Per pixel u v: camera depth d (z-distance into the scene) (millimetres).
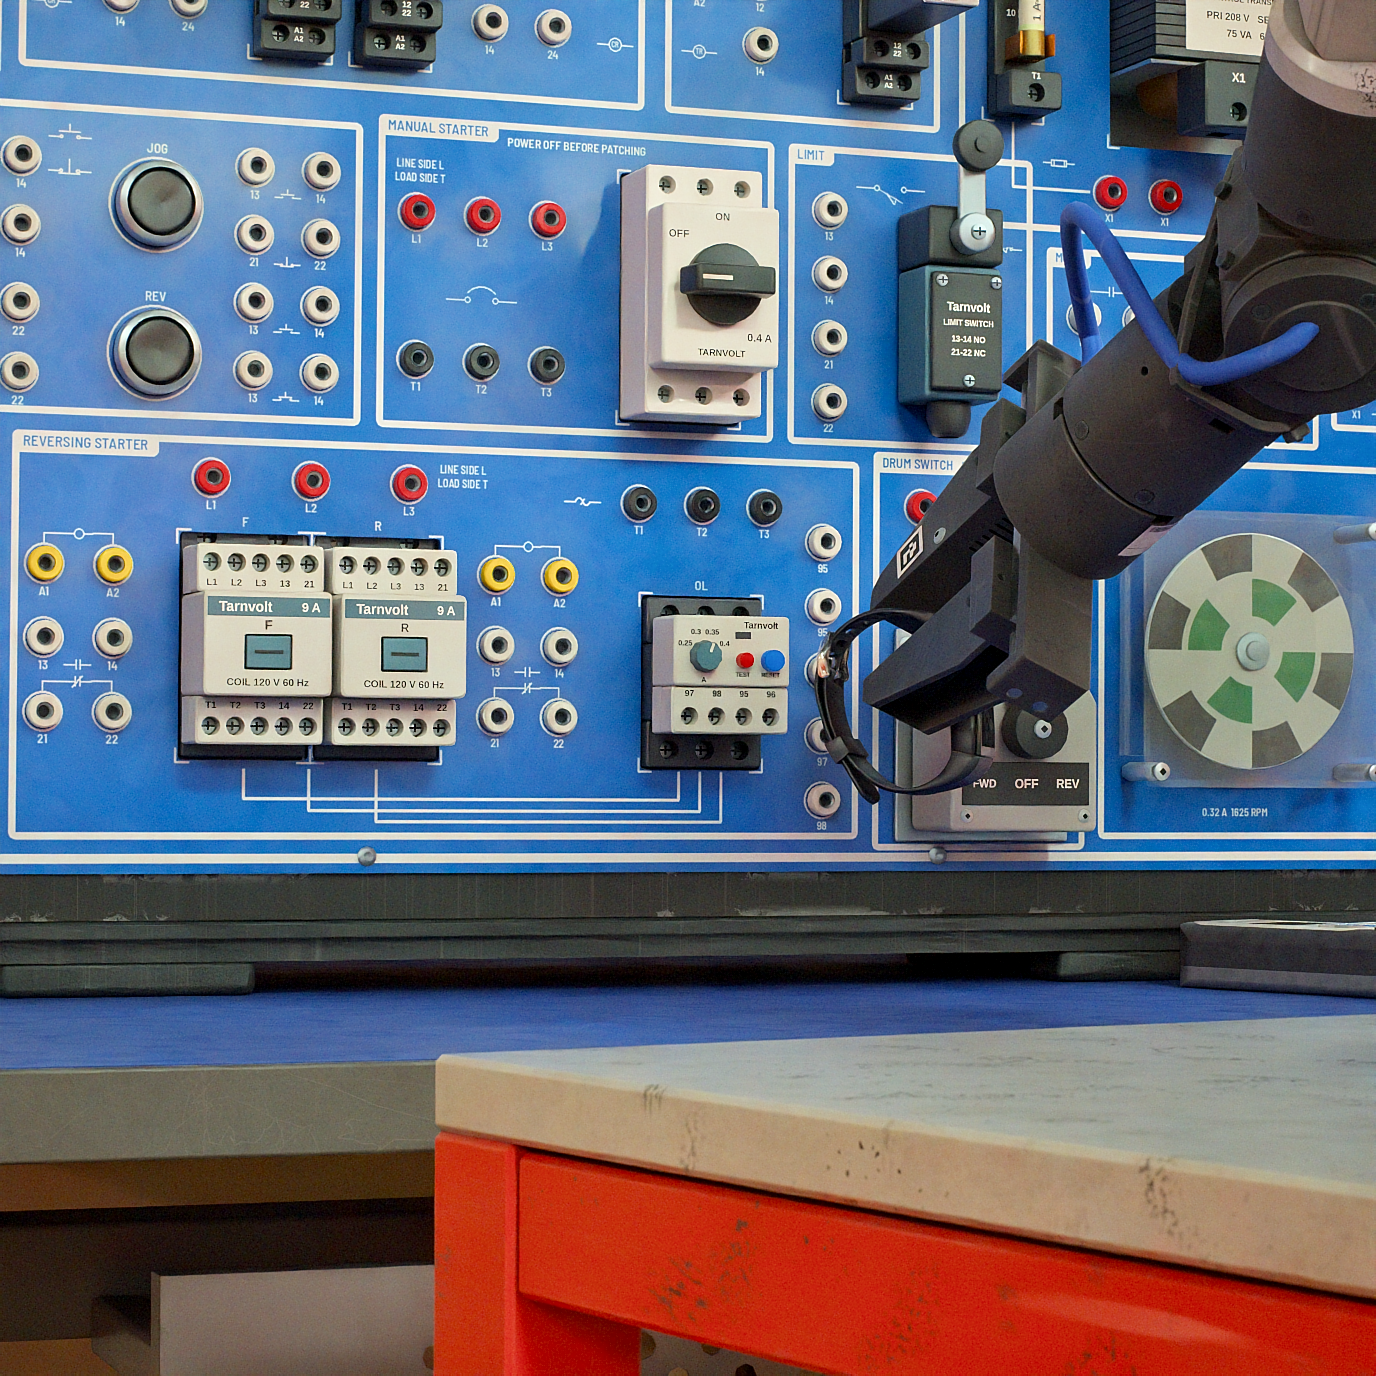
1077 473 1123
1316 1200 514
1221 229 1072
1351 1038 798
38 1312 1191
